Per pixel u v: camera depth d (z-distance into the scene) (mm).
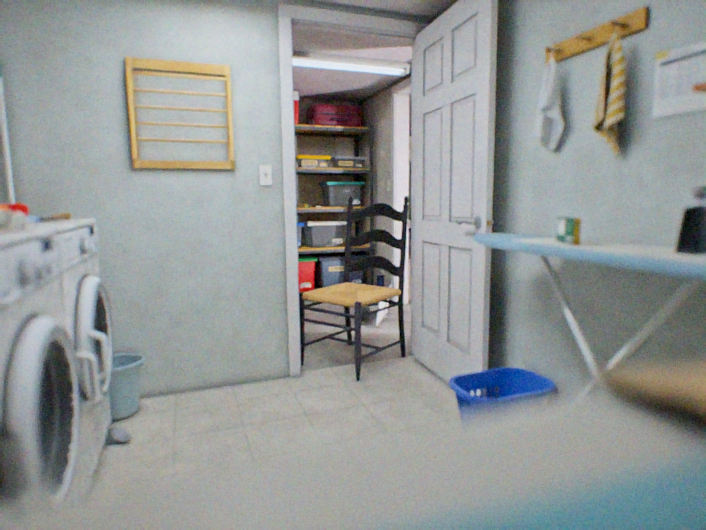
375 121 4907
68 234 1573
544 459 264
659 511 203
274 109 2592
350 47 3382
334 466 259
